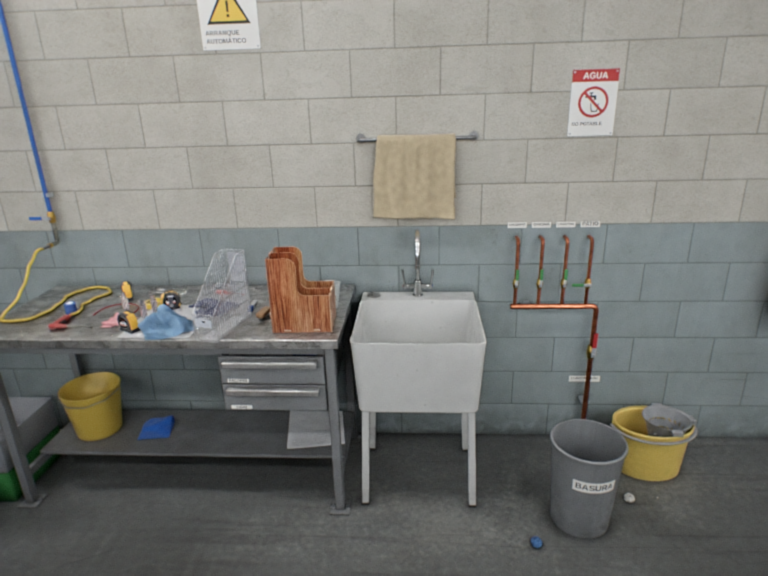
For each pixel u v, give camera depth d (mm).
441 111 2470
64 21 2433
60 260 2843
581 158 2506
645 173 2512
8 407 2476
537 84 2406
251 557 2303
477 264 2714
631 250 2642
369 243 2710
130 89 2519
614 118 2436
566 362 2874
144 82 2504
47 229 2787
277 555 2309
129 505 2613
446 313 2683
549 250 2667
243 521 2496
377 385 2314
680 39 2311
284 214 2684
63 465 2907
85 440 2788
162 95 2519
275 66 2446
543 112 2446
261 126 2542
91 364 3056
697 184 2515
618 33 2317
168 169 2640
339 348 2696
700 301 2712
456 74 2412
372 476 2757
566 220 2610
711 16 2274
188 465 2878
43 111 2578
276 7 2361
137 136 2593
